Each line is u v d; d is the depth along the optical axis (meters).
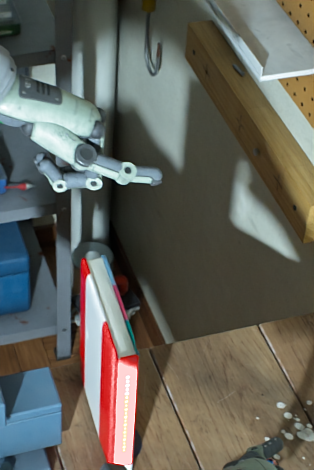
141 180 0.975
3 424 1.145
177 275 2.277
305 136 1.537
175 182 2.174
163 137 2.199
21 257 2.332
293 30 1.441
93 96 2.377
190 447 1.255
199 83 1.931
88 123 0.955
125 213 2.609
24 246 2.360
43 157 0.997
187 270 2.202
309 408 1.308
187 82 1.994
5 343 2.402
